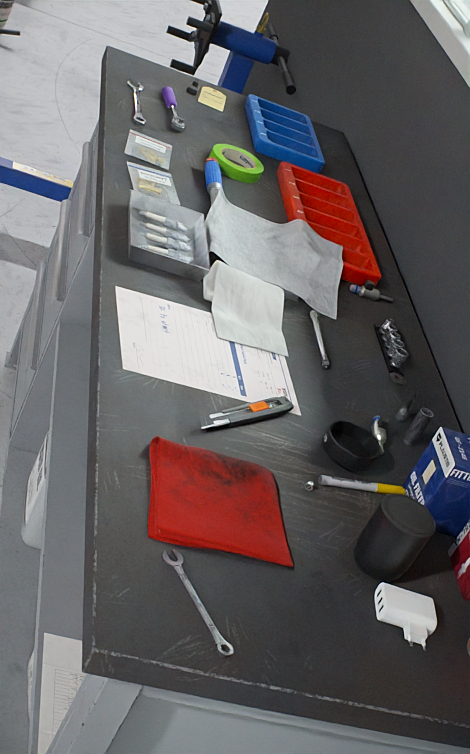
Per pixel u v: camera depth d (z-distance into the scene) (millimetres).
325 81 3135
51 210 3814
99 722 1282
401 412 1785
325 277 2074
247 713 1308
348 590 1410
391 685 1303
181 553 1339
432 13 2513
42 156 4112
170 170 2199
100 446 1437
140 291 1784
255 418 1613
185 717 1362
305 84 3308
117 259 1836
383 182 2526
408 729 1292
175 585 1292
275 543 1411
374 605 1407
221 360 1718
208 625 1255
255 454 1561
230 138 2463
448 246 2131
